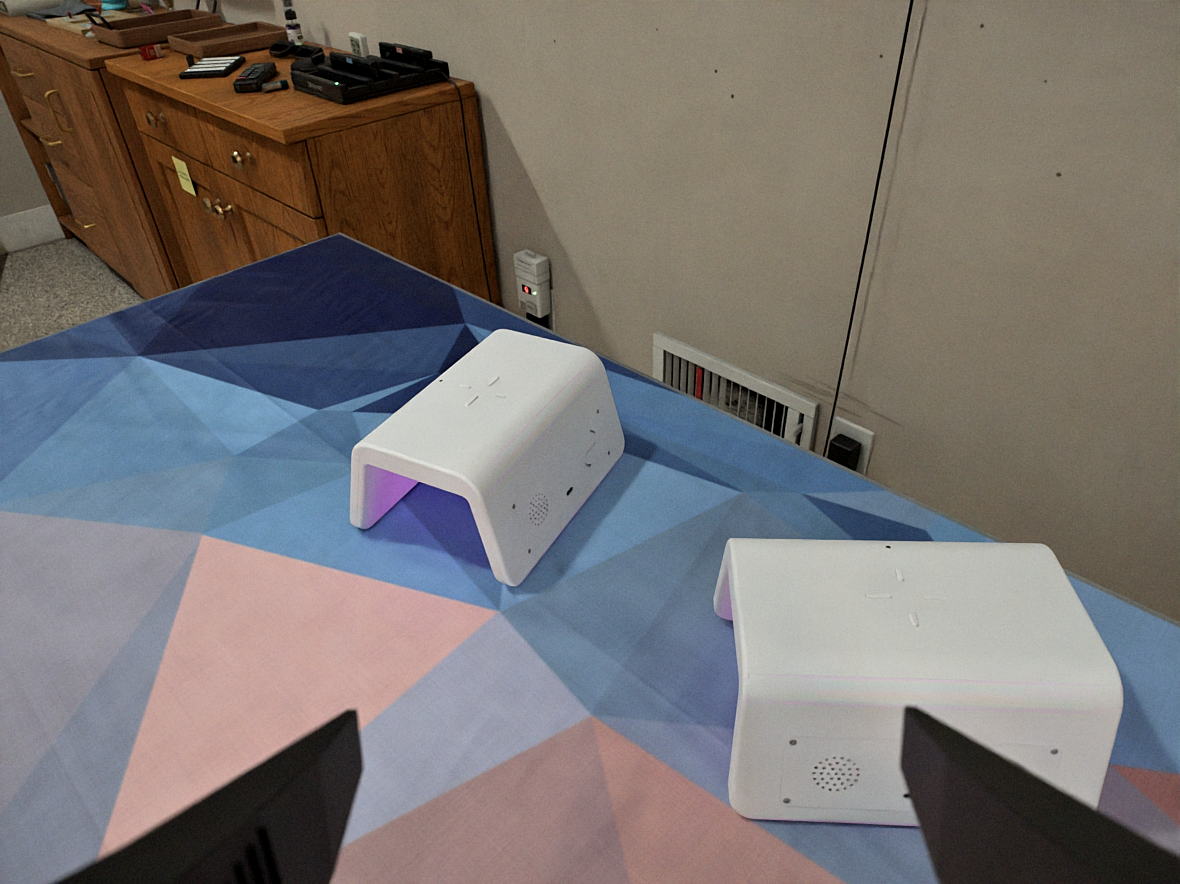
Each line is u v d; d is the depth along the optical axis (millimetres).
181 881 79
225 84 1602
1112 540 1044
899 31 958
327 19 1855
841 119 1059
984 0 880
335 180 1430
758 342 1335
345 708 460
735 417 674
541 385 561
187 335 823
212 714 460
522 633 499
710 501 591
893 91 974
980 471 1140
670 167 1307
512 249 1725
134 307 879
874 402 1219
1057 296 960
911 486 1238
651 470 622
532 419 535
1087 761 369
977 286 1026
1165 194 838
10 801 422
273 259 968
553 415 549
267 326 833
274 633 506
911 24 945
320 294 888
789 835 393
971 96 932
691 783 416
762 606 395
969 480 1159
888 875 376
